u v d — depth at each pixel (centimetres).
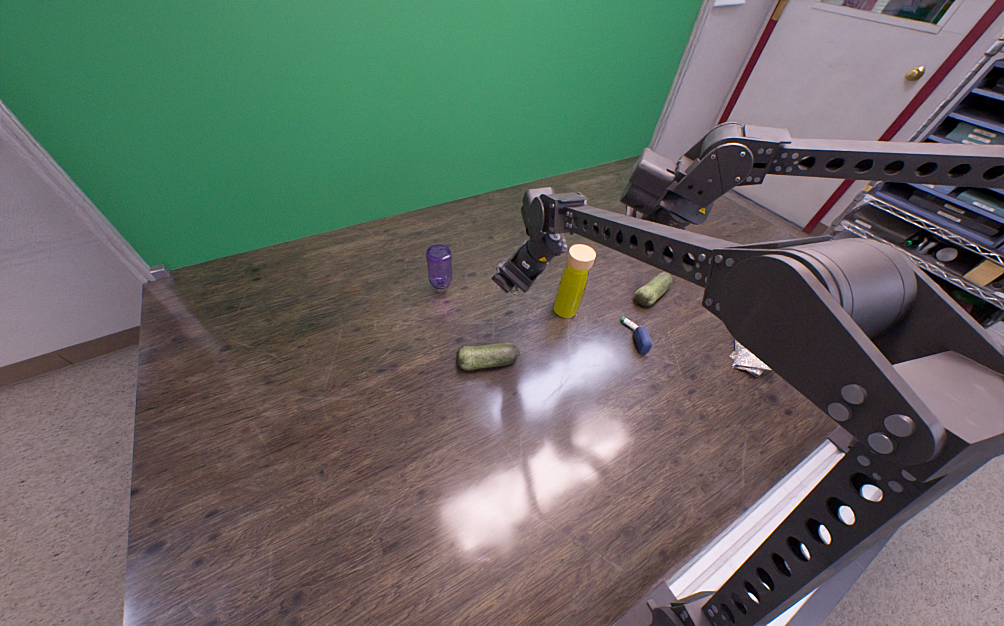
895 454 16.9
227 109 80.2
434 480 66.2
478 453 69.9
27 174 111.6
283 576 55.7
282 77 81.1
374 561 57.7
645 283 105.1
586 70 118.6
